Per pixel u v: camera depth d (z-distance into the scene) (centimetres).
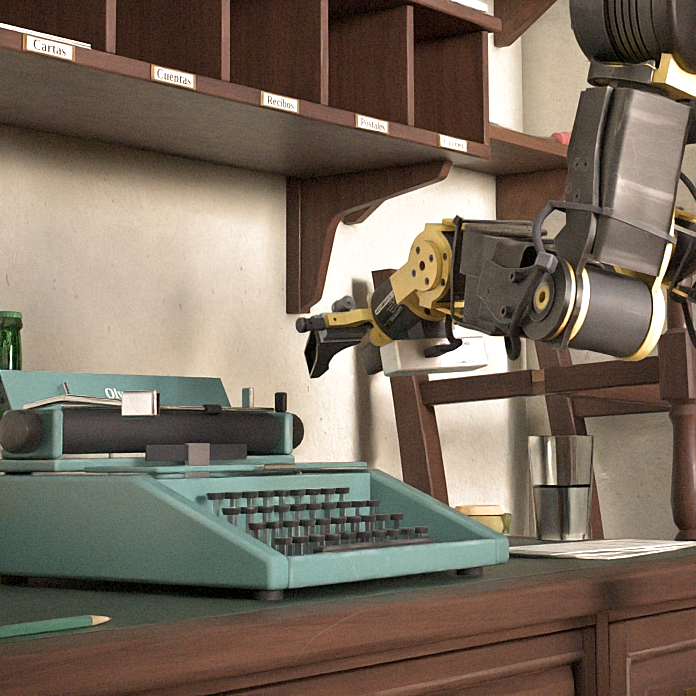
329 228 208.2
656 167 115.9
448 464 236.2
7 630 96.5
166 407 142.1
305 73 176.2
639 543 169.6
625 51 117.5
